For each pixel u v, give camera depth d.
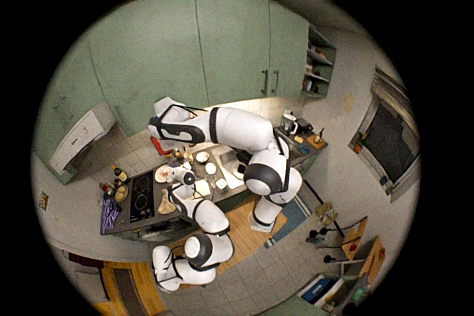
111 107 0.309
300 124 1.210
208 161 1.047
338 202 1.104
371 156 0.601
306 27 0.231
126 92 0.311
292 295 0.626
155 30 0.168
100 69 0.153
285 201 0.342
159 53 0.263
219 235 0.339
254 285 0.859
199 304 0.670
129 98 0.338
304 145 1.065
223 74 0.450
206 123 0.269
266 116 1.181
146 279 0.820
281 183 0.259
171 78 0.374
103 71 0.171
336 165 1.072
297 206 1.513
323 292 0.416
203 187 0.871
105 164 0.720
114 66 0.192
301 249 1.077
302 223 1.327
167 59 0.300
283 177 0.268
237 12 0.188
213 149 1.143
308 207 1.466
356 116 0.597
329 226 1.173
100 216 0.638
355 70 0.328
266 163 0.256
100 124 0.247
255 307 0.609
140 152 0.865
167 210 0.722
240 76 0.484
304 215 1.396
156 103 0.356
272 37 0.323
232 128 0.251
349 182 0.895
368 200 0.589
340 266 0.643
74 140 0.183
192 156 1.106
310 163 1.415
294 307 0.361
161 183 0.915
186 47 0.290
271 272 0.951
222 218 0.369
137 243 1.023
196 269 0.248
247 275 0.970
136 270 0.882
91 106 0.231
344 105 0.691
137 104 0.379
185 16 0.162
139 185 0.900
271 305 0.589
